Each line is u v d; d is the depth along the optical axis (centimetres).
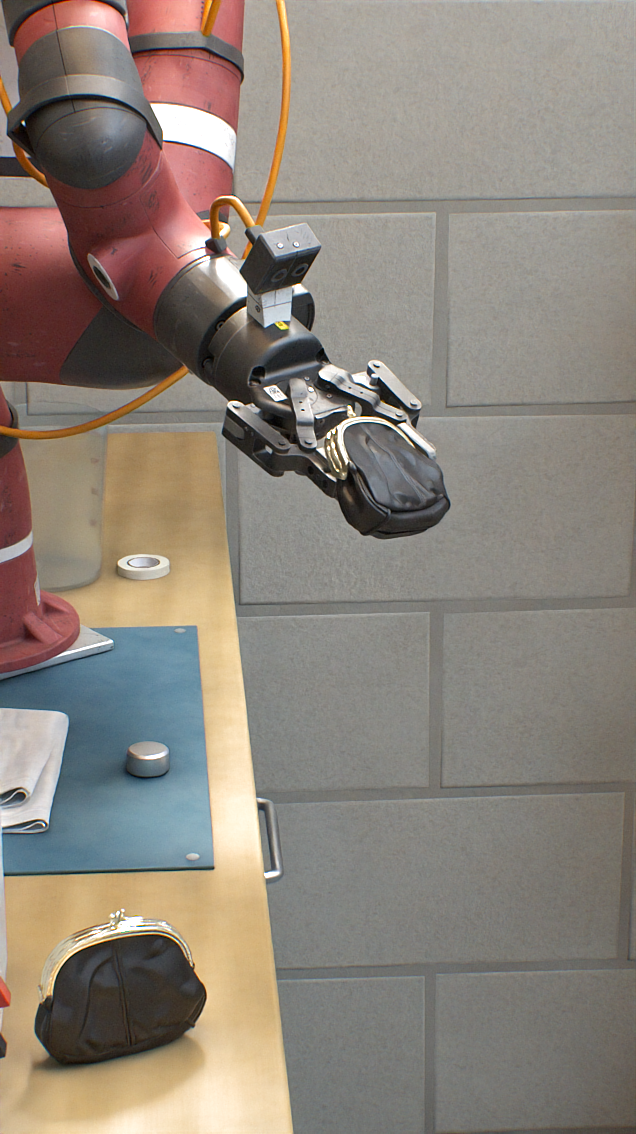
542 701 317.8
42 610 239.7
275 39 291.0
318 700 316.0
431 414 305.8
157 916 191.6
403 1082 333.1
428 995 329.5
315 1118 333.9
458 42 292.4
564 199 298.8
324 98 293.4
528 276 301.2
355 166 295.9
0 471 230.1
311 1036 330.2
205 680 232.2
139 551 262.5
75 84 194.5
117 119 194.6
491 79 293.9
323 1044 330.7
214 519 271.3
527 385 305.2
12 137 197.9
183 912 192.2
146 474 284.7
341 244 298.7
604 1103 335.8
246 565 310.0
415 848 323.0
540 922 327.2
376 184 296.7
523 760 320.1
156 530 268.2
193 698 227.7
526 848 323.9
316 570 310.8
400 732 318.0
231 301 197.7
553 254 300.6
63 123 194.5
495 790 321.3
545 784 321.4
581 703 318.2
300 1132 334.4
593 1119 336.4
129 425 303.8
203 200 216.2
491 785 320.9
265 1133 165.1
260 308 195.7
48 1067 172.4
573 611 314.5
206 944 187.7
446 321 302.4
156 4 220.0
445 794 321.0
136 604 249.1
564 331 303.5
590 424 307.3
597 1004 331.3
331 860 322.8
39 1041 175.4
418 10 291.0
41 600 239.6
